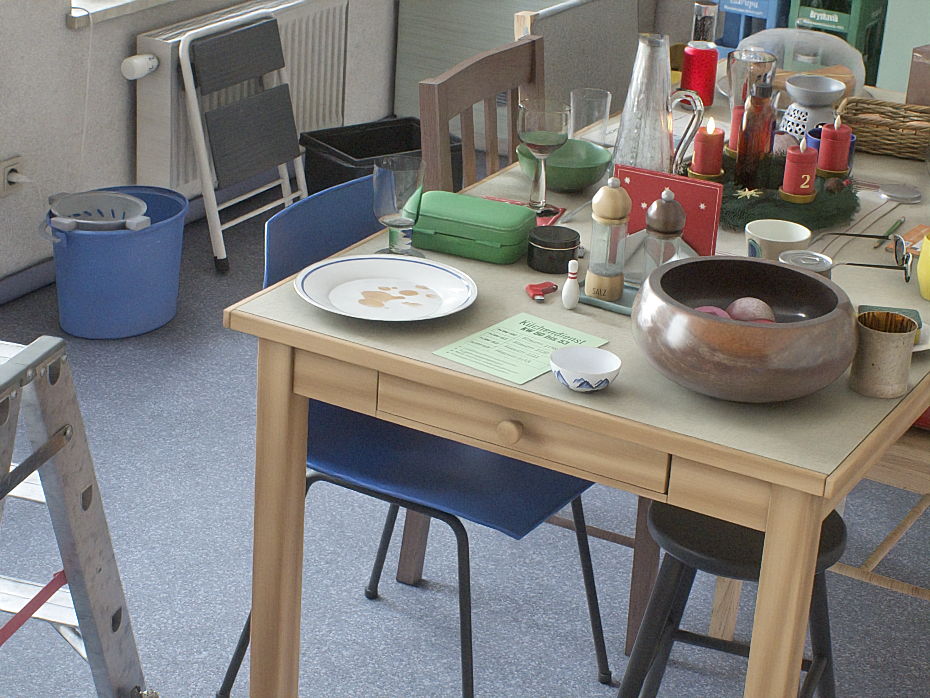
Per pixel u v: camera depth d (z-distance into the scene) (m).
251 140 5.154
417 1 6.053
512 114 3.713
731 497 2.663
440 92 3.404
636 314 2.735
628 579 3.814
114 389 4.445
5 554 3.756
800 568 2.637
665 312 2.677
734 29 5.943
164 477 4.078
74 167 4.969
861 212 3.487
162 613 3.600
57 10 4.774
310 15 5.477
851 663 3.588
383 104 6.193
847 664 3.584
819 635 3.213
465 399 2.814
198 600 3.648
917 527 4.080
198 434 4.266
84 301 4.642
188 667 3.445
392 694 3.407
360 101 6.071
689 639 3.317
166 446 4.206
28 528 3.852
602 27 4.071
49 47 4.781
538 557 3.871
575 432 2.744
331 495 4.051
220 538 3.862
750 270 2.868
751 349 2.623
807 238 3.028
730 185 3.391
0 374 2.592
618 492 4.140
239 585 3.705
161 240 4.671
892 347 2.747
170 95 5.012
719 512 2.679
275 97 5.241
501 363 2.801
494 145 3.663
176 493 4.018
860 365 2.775
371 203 3.325
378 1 6.024
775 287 2.875
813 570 2.681
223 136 5.057
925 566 3.932
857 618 3.734
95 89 4.967
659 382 2.778
